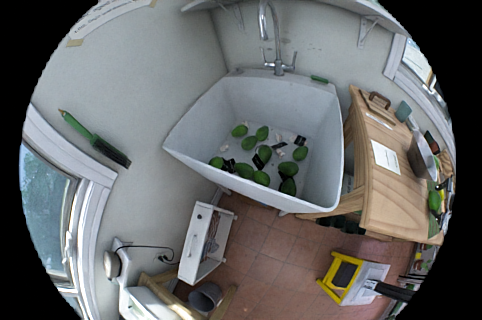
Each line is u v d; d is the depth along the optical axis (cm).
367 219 14.6
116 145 26.8
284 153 59.9
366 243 62.2
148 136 37.5
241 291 72.8
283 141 65.6
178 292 75.8
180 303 35.3
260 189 27.0
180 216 69.9
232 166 64.8
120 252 25.4
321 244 78.4
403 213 9.9
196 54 37.9
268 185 52.5
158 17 13.4
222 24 32.6
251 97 59.2
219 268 86.2
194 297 62.7
